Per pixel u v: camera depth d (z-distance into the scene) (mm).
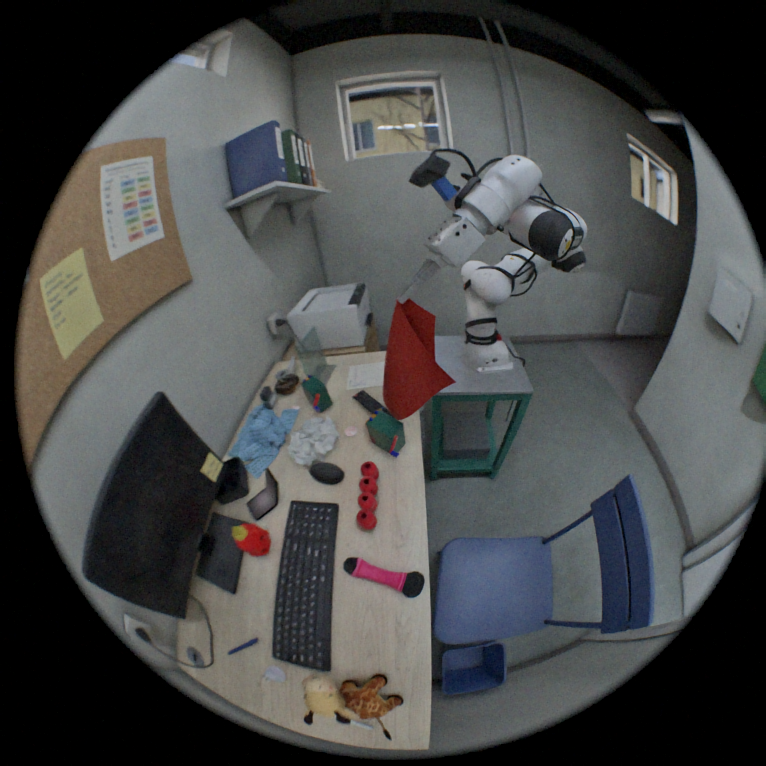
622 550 244
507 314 2051
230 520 464
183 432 384
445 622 423
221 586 306
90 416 181
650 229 1186
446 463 1195
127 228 226
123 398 294
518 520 993
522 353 2108
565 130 864
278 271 1118
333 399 839
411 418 734
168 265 415
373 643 255
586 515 420
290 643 225
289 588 339
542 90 637
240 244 773
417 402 530
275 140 527
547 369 1885
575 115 711
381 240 1669
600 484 995
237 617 255
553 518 943
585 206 1291
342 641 256
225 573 339
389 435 577
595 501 407
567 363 1912
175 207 385
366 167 1295
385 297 1981
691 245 1000
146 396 373
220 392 689
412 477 576
